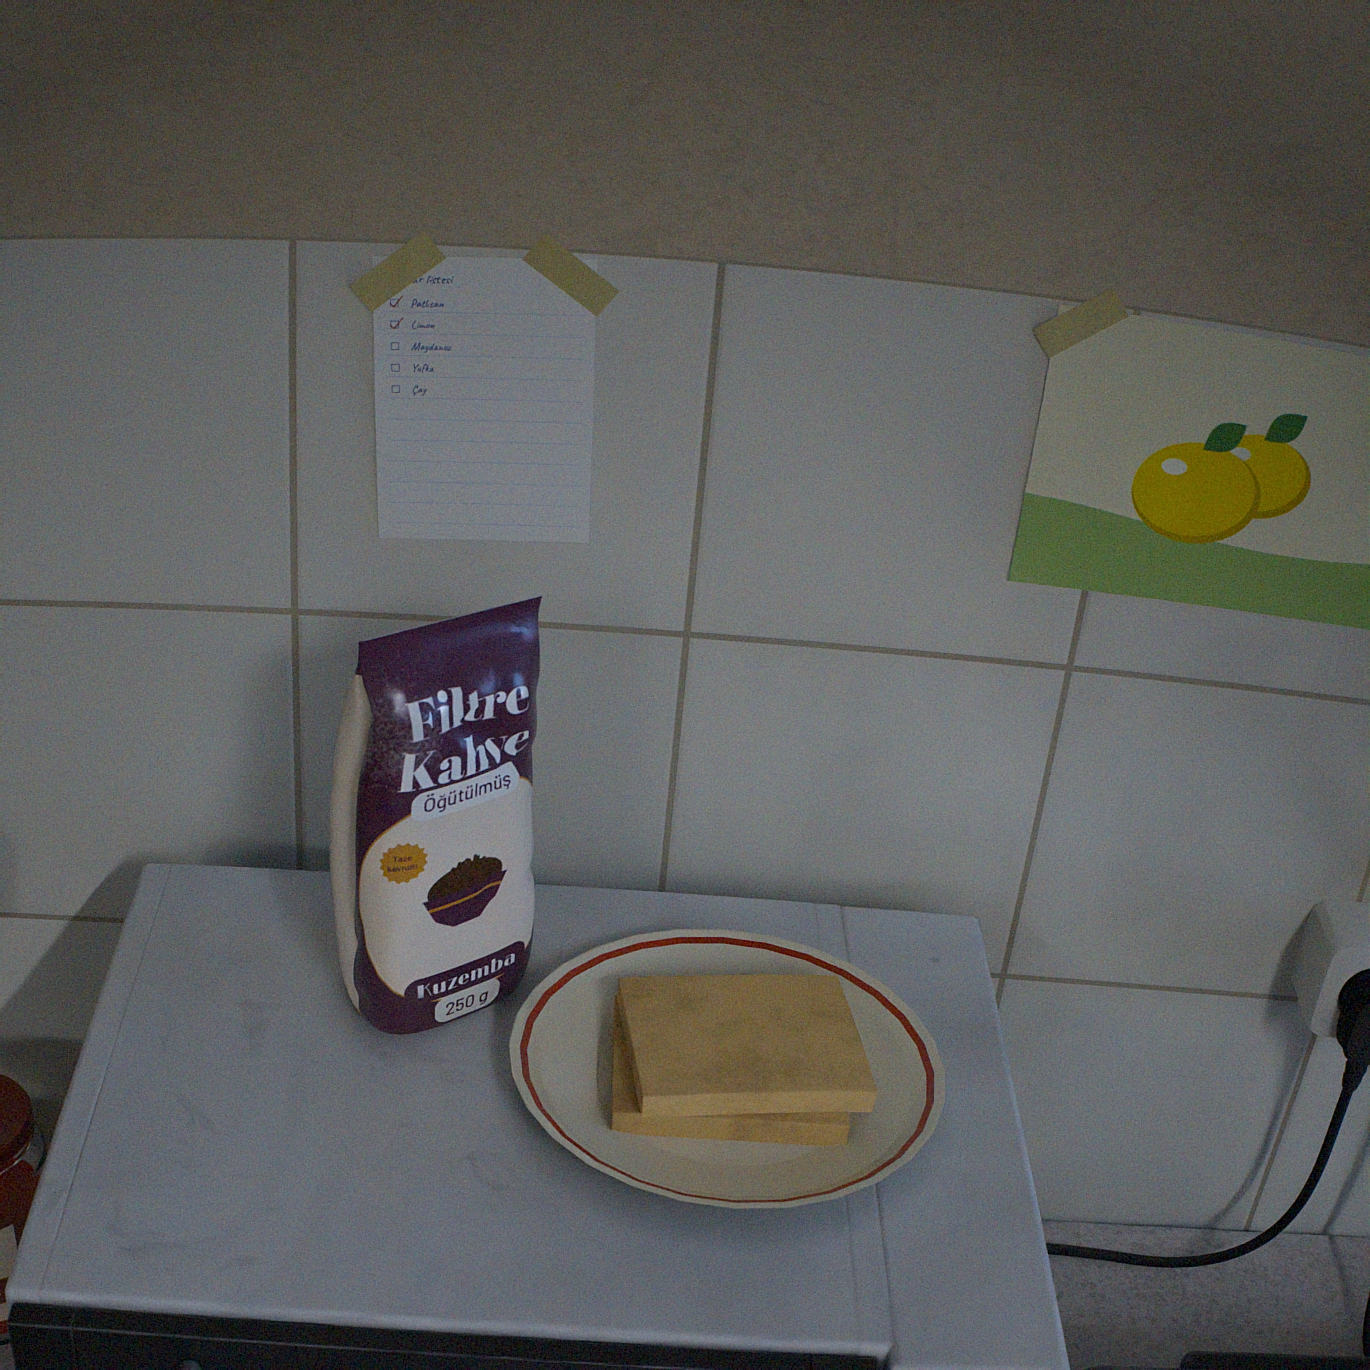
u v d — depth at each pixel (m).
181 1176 0.886
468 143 0.872
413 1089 0.939
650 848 1.122
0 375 0.947
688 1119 0.910
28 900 1.151
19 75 0.846
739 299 0.919
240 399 0.957
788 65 0.844
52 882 1.143
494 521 0.997
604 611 1.029
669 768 1.088
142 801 1.108
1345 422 0.941
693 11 0.828
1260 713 1.053
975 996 1.020
